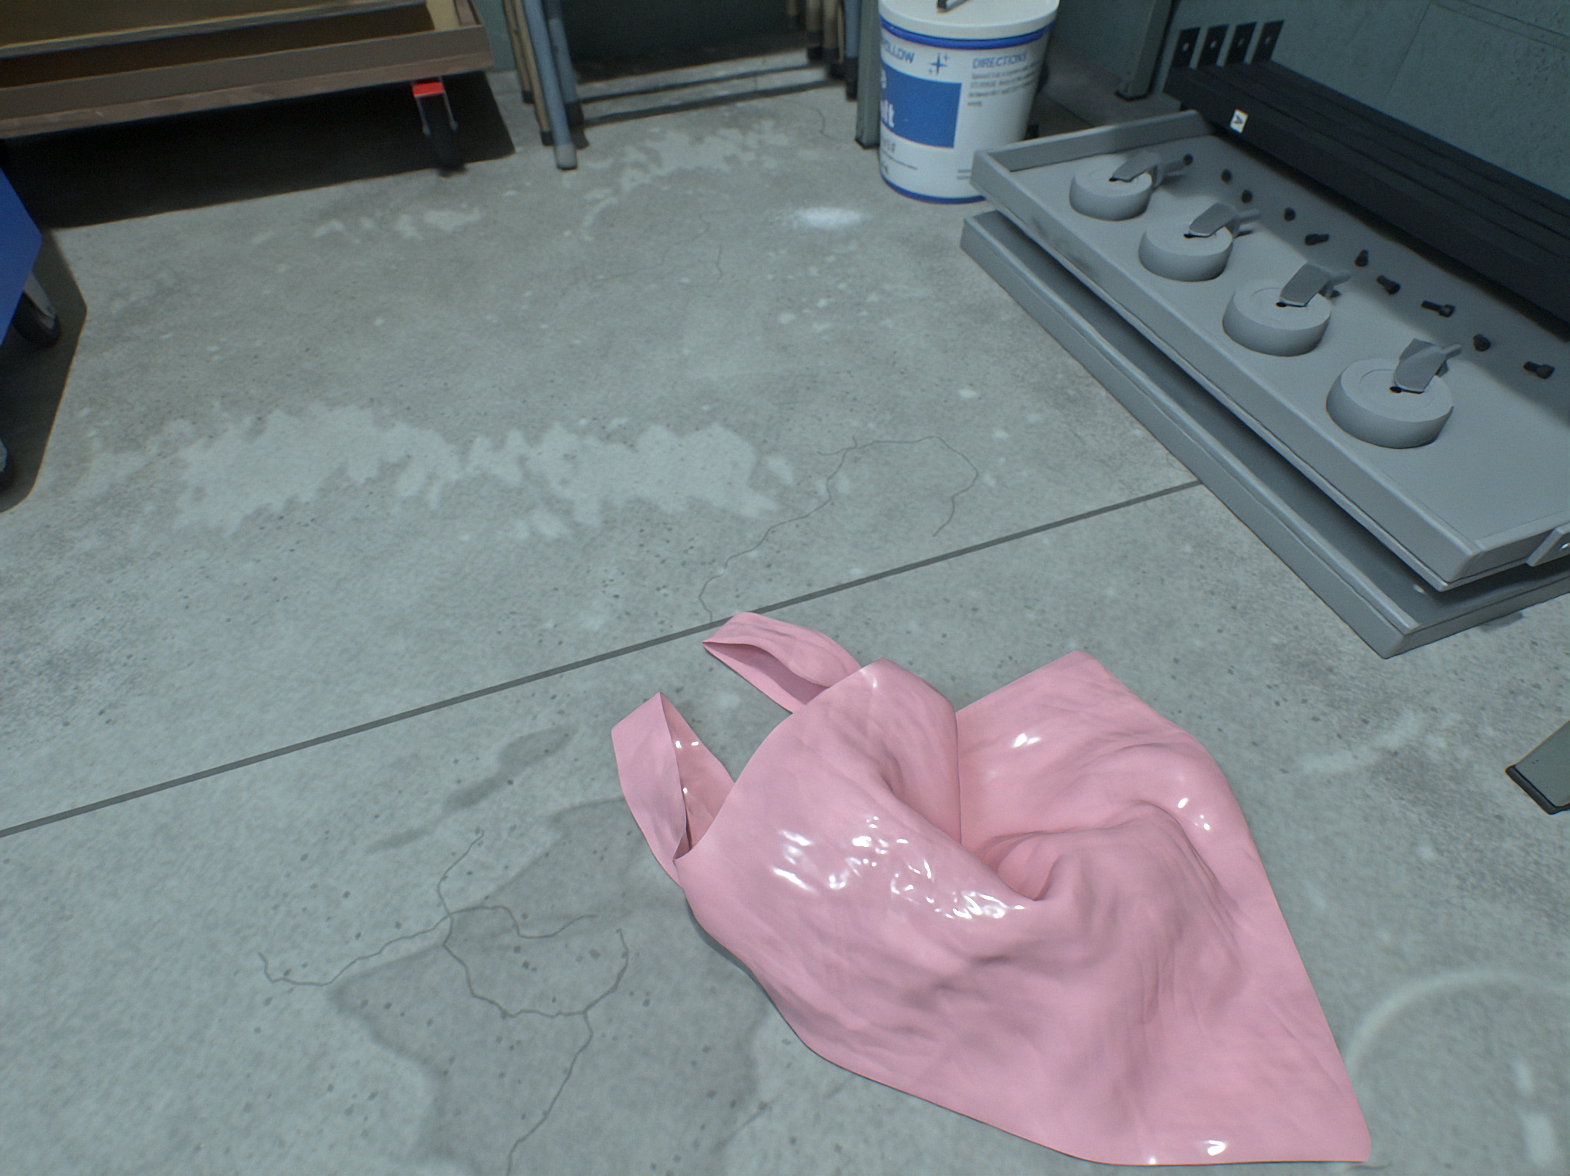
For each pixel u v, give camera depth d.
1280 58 1.032
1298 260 0.779
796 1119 0.417
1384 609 0.572
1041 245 0.818
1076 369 0.807
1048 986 0.404
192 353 0.856
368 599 0.640
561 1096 0.426
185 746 0.561
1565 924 0.468
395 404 0.795
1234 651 0.592
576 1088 0.428
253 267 0.965
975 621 0.614
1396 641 0.570
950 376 0.804
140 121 1.233
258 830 0.522
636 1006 0.452
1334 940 0.466
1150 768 0.501
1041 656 0.593
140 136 1.212
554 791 0.534
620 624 0.619
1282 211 0.839
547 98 1.059
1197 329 0.664
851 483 0.711
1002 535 0.669
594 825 0.519
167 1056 0.441
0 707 0.584
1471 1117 0.411
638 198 1.055
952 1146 0.408
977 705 0.565
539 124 1.145
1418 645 0.587
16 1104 0.429
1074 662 0.582
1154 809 0.471
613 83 1.304
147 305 0.917
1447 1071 0.424
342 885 0.498
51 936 0.483
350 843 0.515
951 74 0.915
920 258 0.946
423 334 0.870
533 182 1.090
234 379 0.826
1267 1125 0.402
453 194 1.073
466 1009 0.453
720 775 0.533
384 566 0.662
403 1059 0.438
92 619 0.634
